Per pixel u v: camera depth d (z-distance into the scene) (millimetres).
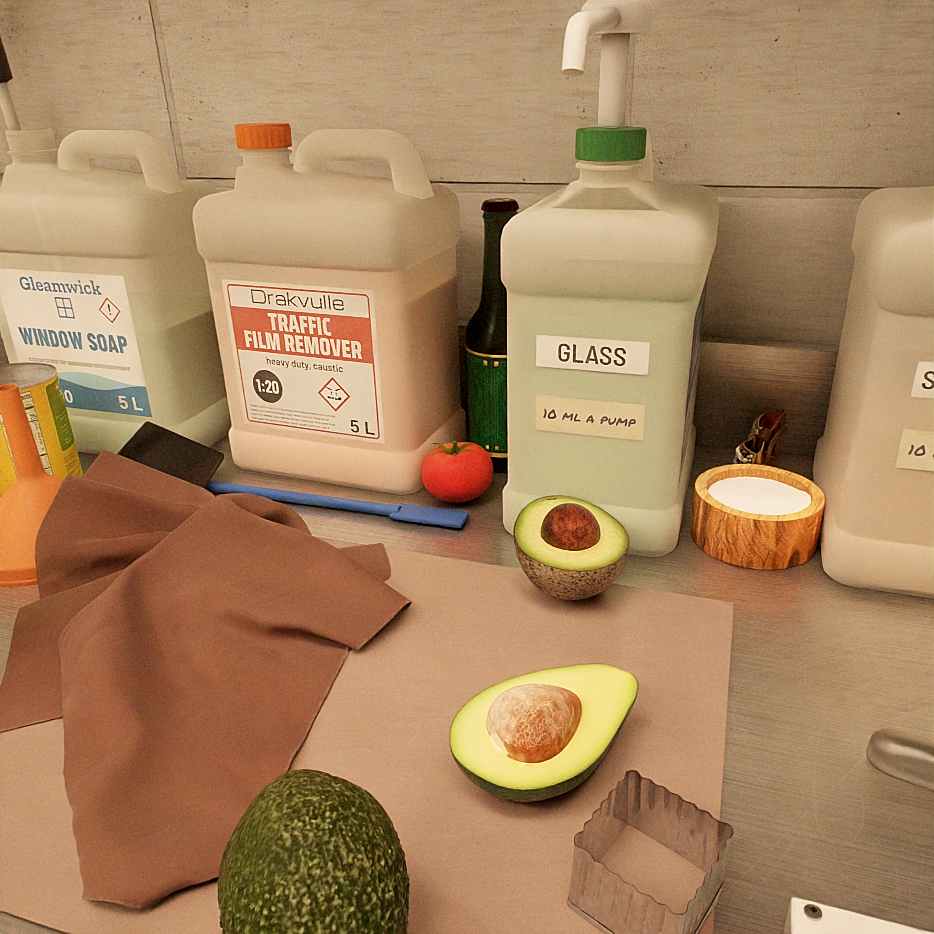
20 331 739
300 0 729
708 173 684
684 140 679
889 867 360
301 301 641
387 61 727
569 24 390
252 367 686
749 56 640
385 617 510
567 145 710
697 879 354
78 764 410
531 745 376
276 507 582
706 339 729
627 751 421
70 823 389
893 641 499
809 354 700
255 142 645
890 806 389
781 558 568
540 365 554
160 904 350
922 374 481
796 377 711
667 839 367
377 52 726
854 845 370
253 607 506
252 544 546
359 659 493
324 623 496
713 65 650
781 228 684
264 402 697
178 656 488
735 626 516
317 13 729
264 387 690
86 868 353
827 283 691
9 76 694
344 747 428
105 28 798
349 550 603
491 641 505
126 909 348
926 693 458
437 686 469
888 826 379
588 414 558
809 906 319
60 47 821
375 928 284
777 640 502
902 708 447
